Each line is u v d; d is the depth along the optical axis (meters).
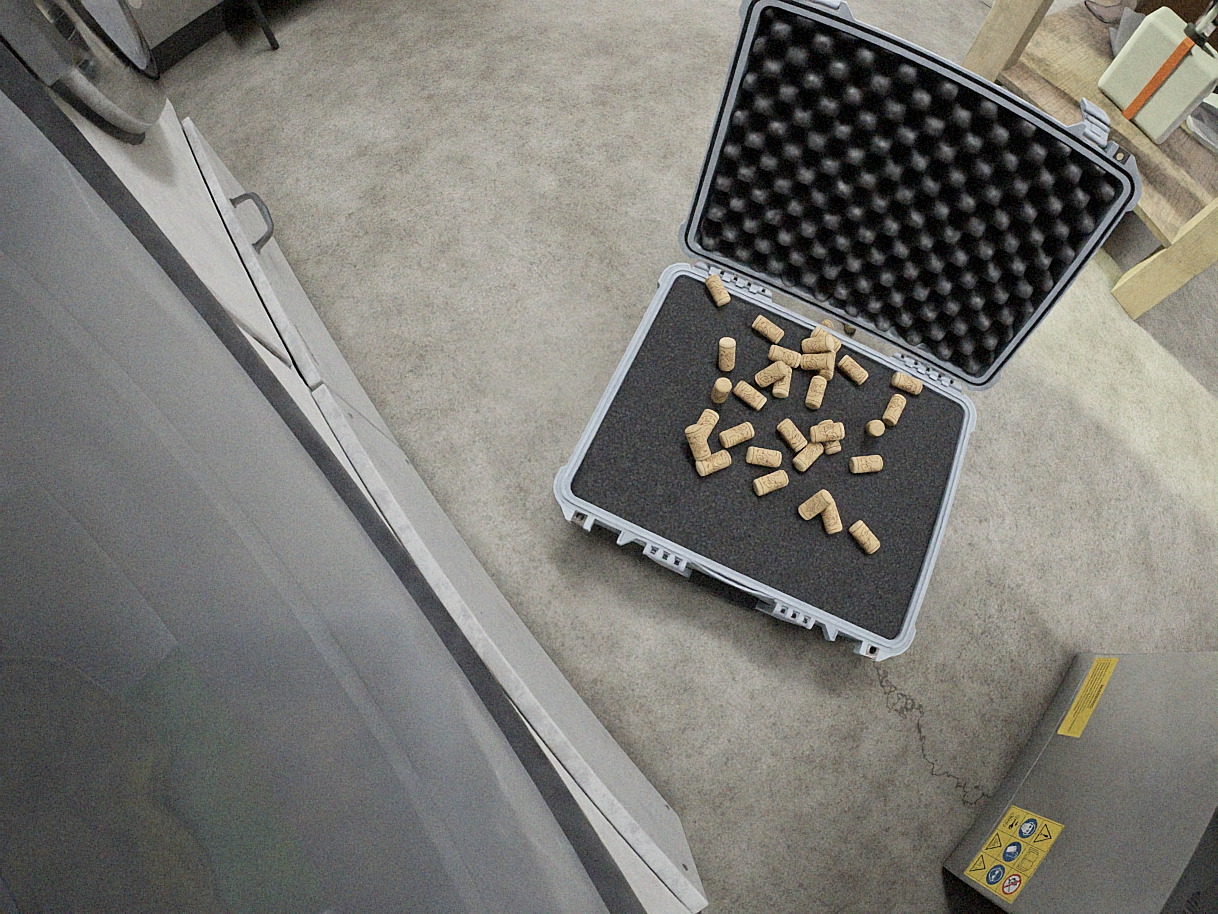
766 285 0.809
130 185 0.343
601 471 0.759
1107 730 0.614
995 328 0.698
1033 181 0.525
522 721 0.270
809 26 0.518
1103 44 0.993
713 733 0.805
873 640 0.681
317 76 1.217
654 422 0.776
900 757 0.780
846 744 0.791
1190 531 0.854
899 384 0.768
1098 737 0.622
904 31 1.247
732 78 0.607
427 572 0.565
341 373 0.802
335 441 0.548
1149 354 0.967
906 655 0.825
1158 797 0.444
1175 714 0.506
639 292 1.003
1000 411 0.934
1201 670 0.505
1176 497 0.876
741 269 0.808
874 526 0.732
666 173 1.080
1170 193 0.837
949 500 0.728
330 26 1.286
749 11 0.535
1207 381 0.948
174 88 1.265
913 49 0.487
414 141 1.125
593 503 0.748
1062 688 0.780
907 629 0.684
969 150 0.534
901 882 0.719
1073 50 0.967
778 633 0.843
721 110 0.645
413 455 0.930
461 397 0.956
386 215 1.068
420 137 1.127
